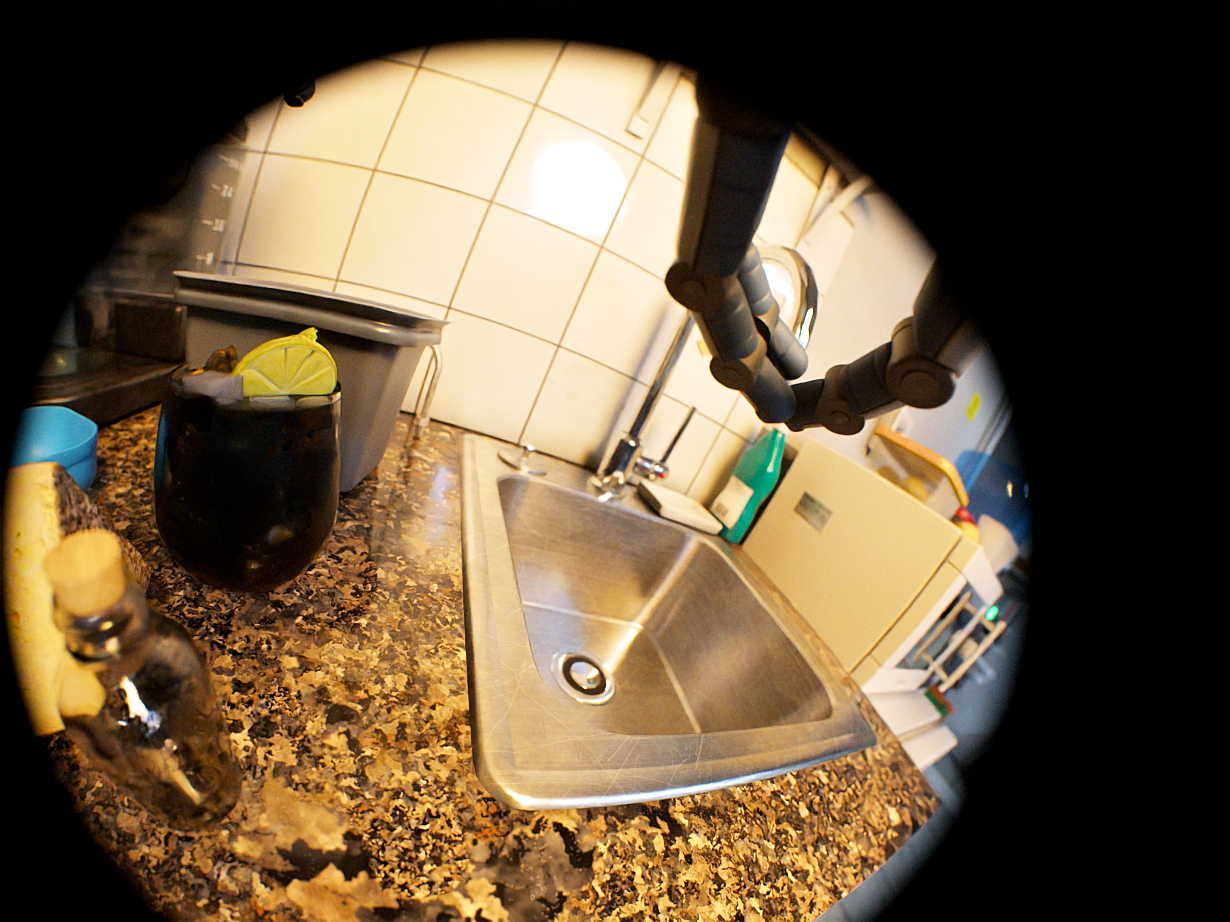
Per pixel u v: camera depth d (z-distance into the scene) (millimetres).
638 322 466
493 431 535
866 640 376
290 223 328
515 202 360
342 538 237
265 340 206
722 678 438
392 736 145
